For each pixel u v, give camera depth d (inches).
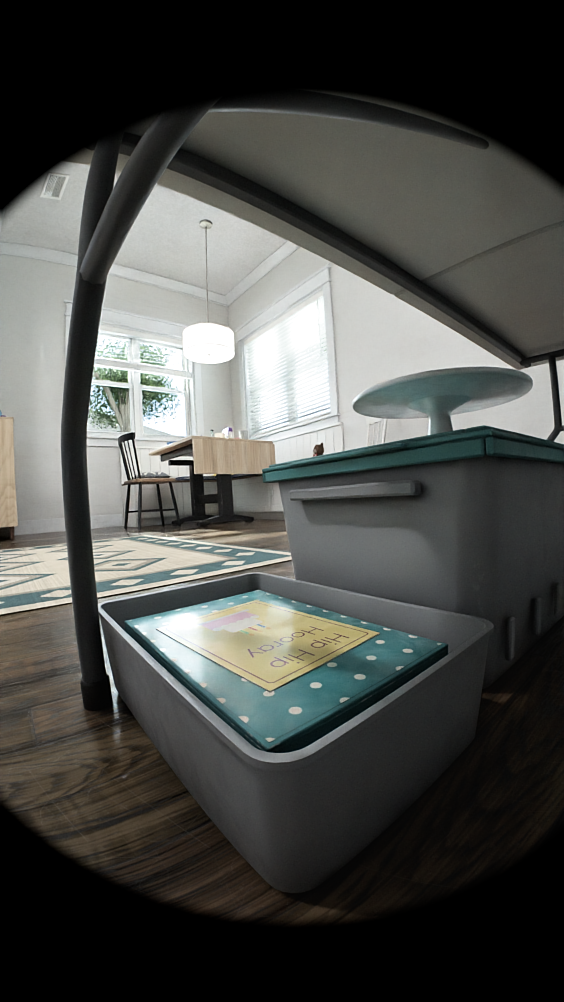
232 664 10.61
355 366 128.39
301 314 149.58
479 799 8.41
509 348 45.82
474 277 30.64
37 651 19.68
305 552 20.27
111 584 37.19
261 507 144.99
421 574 14.54
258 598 17.86
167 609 17.52
